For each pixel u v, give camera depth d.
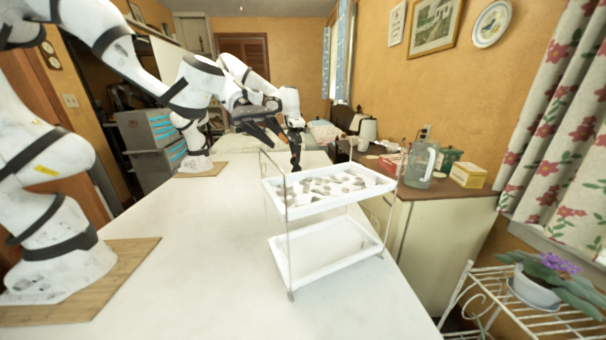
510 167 0.705
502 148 0.818
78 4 0.392
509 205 0.722
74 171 0.457
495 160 0.848
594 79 0.497
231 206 0.861
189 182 1.109
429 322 0.413
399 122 1.558
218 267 0.557
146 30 2.702
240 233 0.692
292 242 0.608
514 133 0.670
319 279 0.514
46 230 0.430
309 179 0.540
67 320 0.421
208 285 0.504
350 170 0.609
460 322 1.051
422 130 1.254
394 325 0.409
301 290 0.486
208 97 0.562
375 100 1.955
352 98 2.622
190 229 0.718
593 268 0.573
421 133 1.309
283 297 0.471
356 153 1.448
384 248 0.556
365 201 1.074
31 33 0.430
